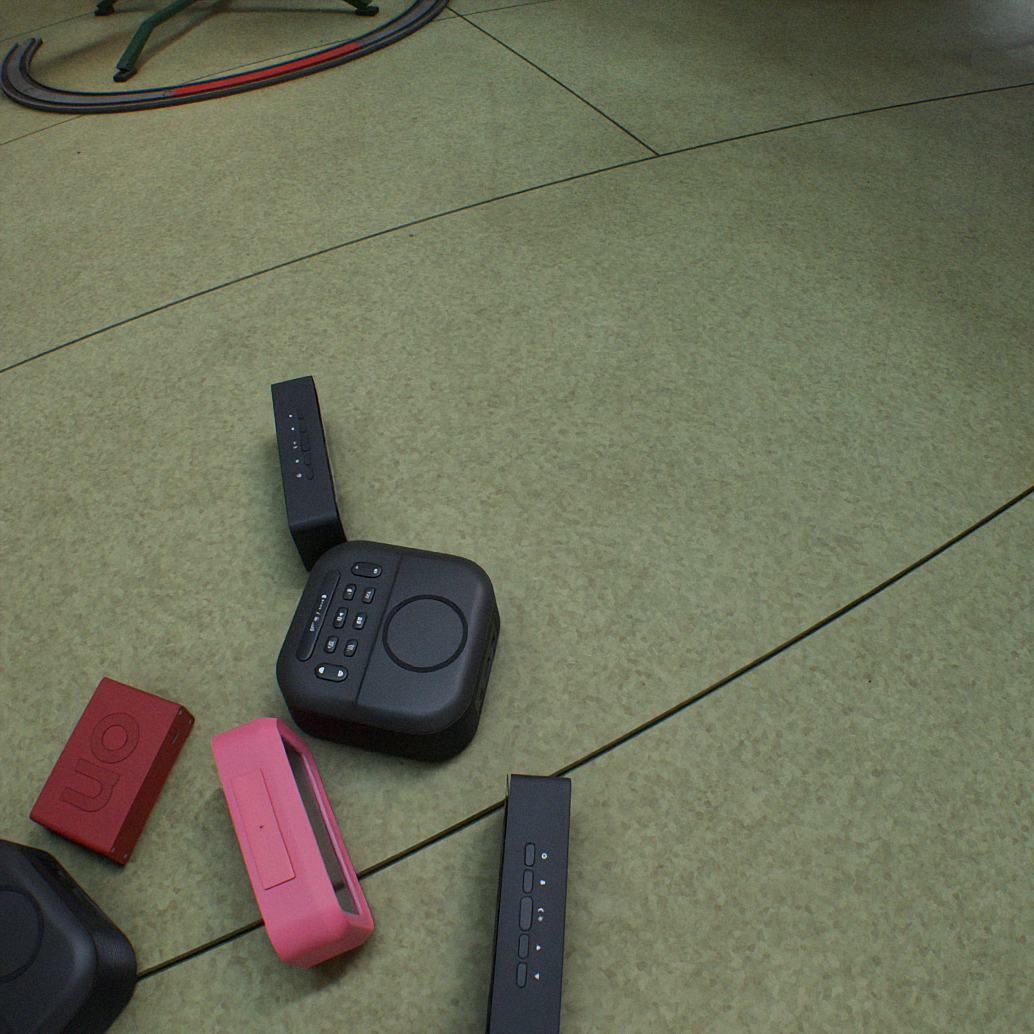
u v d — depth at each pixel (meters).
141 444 0.634
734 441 0.633
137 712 0.463
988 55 1.225
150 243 0.817
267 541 0.575
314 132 0.963
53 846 0.435
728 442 0.633
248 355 0.699
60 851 0.433
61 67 1.184
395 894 0.427
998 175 0.932
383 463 0.619
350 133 0.958
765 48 1.158
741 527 0.582
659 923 0.417
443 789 0.465
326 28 1.208
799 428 0.643
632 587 0.551
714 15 1.250
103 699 0.468
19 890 0.370
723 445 0.631
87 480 0.611
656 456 0.623
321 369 0.686
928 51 1.207
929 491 0.603
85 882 0.423
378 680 0.452
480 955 0.407
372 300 0.744
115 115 1.035
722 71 1.089
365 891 0.428
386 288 0.755
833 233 0.822
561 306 0.736
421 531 0.580
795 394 0.667
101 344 0.714
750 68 1.101
